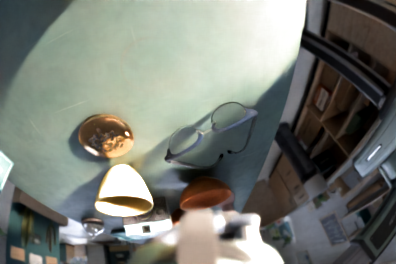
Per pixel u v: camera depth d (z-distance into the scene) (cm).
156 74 18.5
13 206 104.1
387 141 26.7
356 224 141.1
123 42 14.9
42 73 13.3
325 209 214.8
